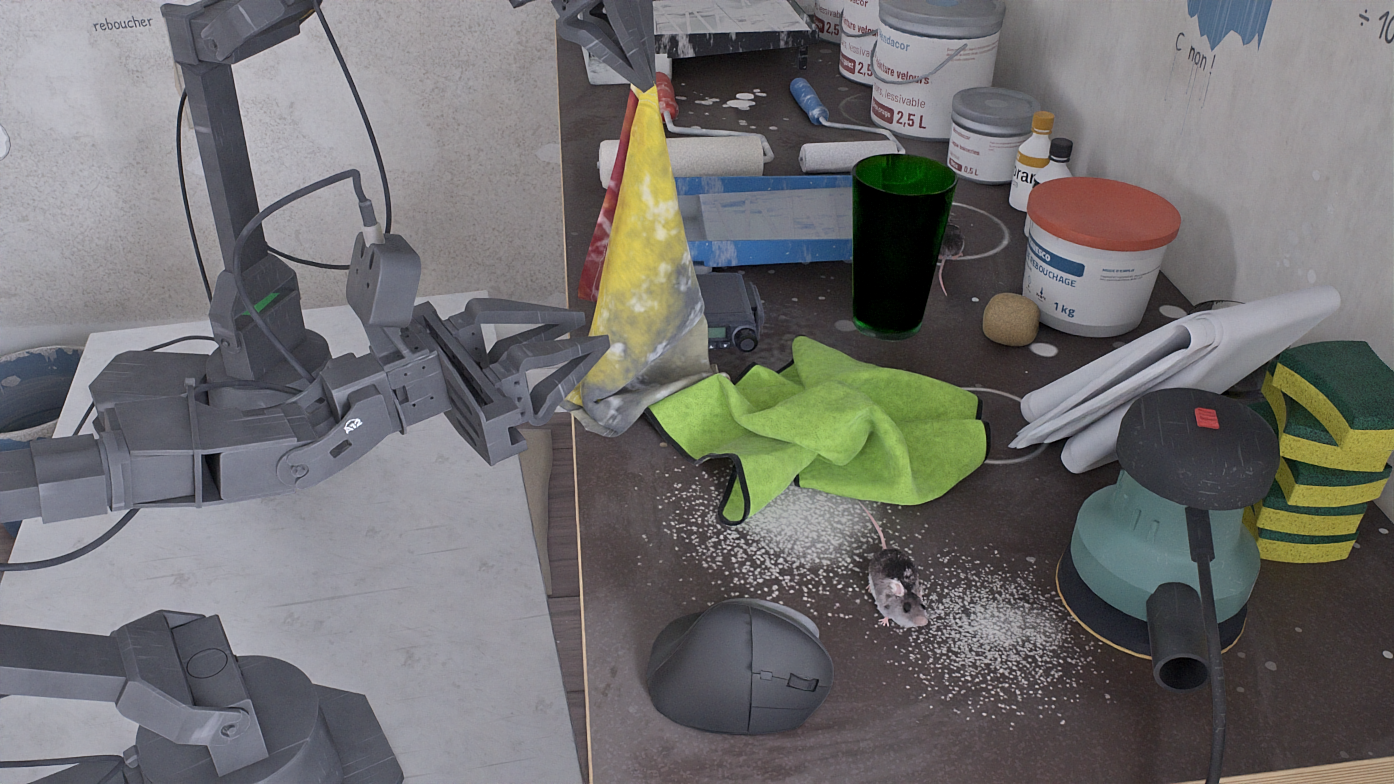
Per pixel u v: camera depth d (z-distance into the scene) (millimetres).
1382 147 823
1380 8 814
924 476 853
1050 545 800
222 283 1081
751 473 812
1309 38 899
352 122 1933
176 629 767
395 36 1861
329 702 884
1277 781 643
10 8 1759
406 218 2044
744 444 857
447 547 1049
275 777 744
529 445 2208
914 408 919
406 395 711
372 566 1026
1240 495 654
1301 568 782
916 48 1359
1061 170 1153
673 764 642
